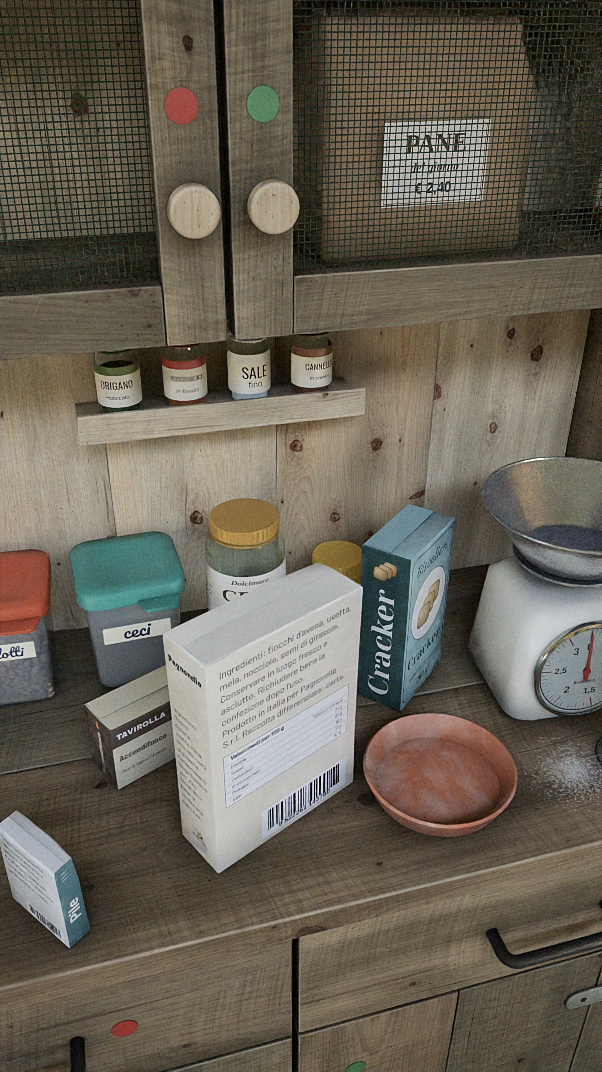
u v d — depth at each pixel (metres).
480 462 1.078
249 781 0.728
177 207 0.565
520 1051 0.968
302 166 0.749
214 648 0.652
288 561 1.077
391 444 1.030
